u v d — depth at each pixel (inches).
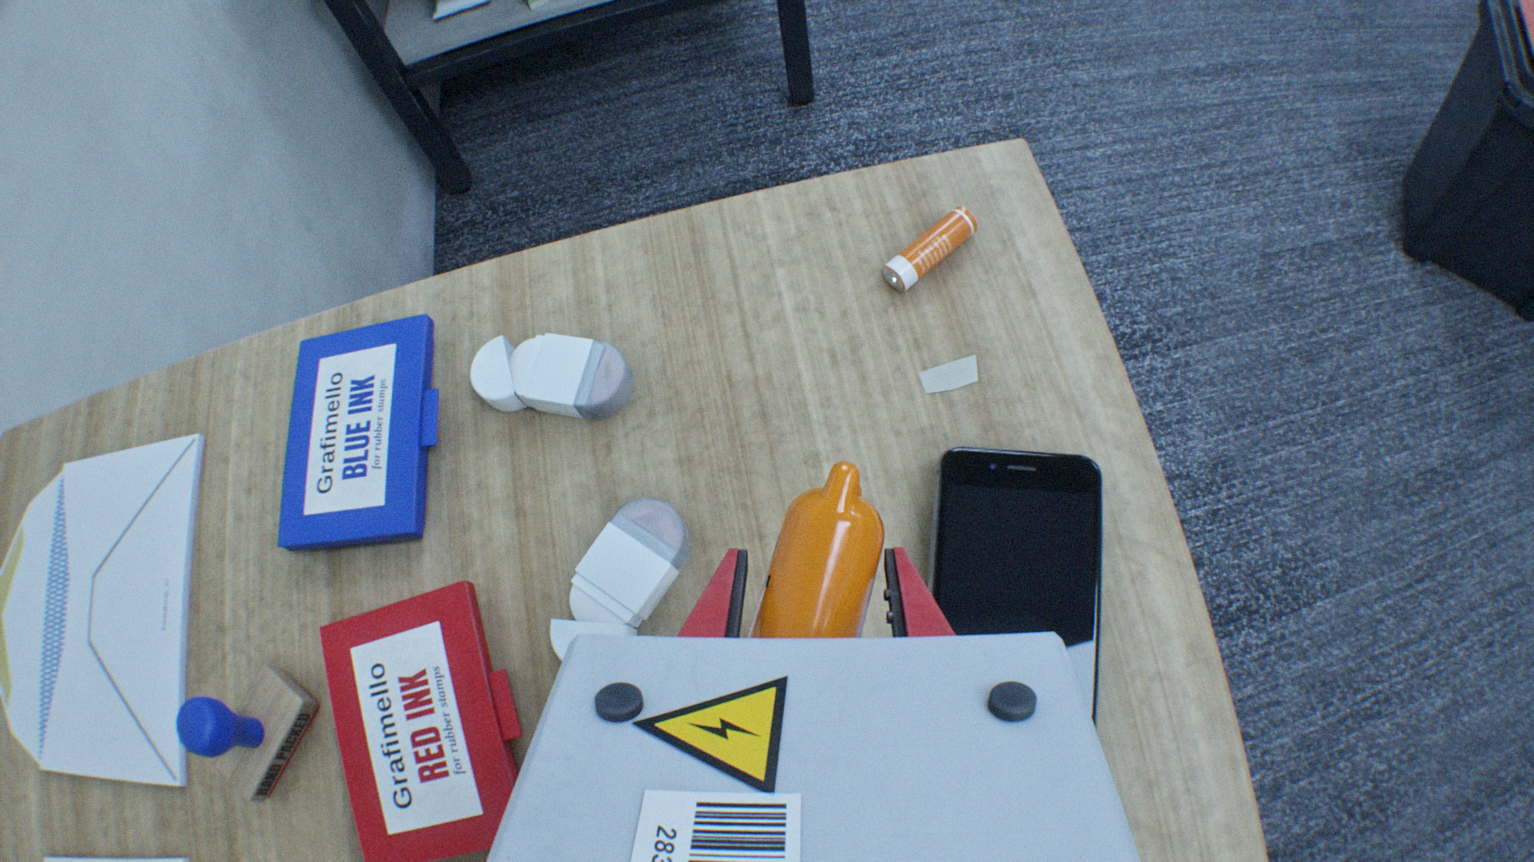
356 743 11.96
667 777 3.47
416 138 49.83
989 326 14.09
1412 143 48.42
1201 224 47.82
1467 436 39.92
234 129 31.95
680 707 3.90
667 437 14.05
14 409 17.71
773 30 58.34
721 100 56.09
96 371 21.70
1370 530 39.08
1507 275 40.65
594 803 3.33
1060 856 2.91
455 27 45.66
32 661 13.88
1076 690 3.84
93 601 14.07
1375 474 40.20
